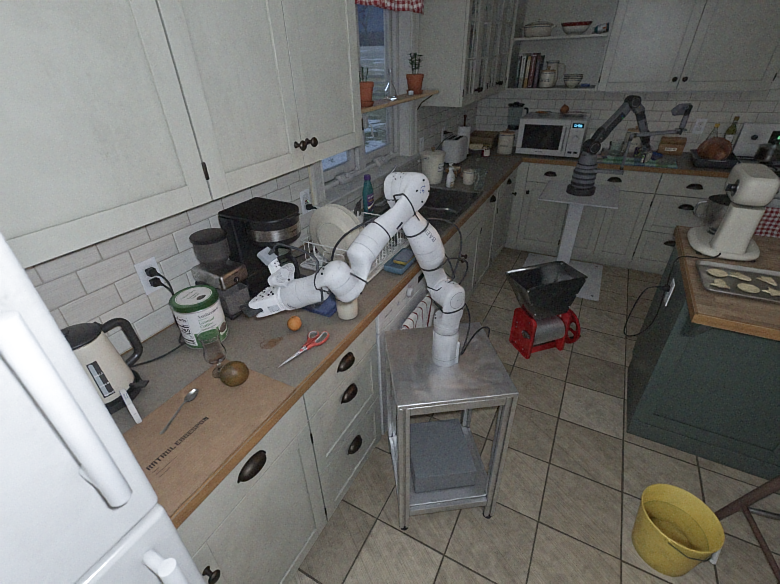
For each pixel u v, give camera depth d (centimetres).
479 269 310.1
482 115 398.5
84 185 81.9
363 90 194.3
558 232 360.1
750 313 140.0
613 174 318.3
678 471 188.4
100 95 80.9
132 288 127.8
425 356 147.6
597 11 321.5
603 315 296.2
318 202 200.9
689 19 278.1
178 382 117.7
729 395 175.1
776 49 266.2
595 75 341.2
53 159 76.6
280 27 115.9
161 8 86.7
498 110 389.3
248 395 111.7
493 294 325.0
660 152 334.5
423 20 251.1
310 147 139.2
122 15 81.3
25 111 71.6
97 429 44.5
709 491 180.2
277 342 132.5
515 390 132.0
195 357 127.1
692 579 151.6
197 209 141.9
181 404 107.6
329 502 158.4
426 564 156.9
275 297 97.7
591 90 322.6
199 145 101.5
